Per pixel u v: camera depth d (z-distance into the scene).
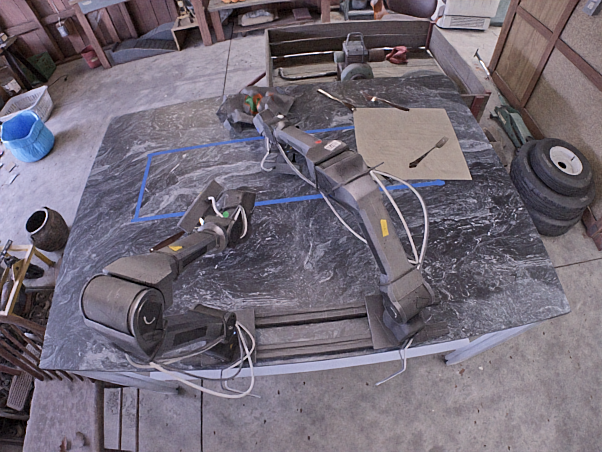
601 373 1.318
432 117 1.099
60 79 3.409
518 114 2.170
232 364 0.666
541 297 0.727
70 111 2.942
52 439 0.998
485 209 0.881
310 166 0.613
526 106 2.233
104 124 2.721
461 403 1.363
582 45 1.547
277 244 0.875
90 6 2.660
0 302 1.631
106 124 2.716
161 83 2.976
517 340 1.484
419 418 1.353
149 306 0.333
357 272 0.814
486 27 3.109
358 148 1.039
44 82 3.442
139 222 0.952
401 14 2.550
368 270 0.814
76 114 2.890
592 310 1.499
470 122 1.078
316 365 1.314
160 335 0.361
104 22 3.390
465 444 1.260
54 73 3.546
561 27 1.652
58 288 0.850
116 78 3.168
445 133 1.053
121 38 3.626
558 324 1.492
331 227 0.890
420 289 0.583
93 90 3.102
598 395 1.266
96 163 1.120
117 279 0.346
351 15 3.471
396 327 0.652
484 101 1.622
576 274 1.625
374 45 2.285
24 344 1.562
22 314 1.767
